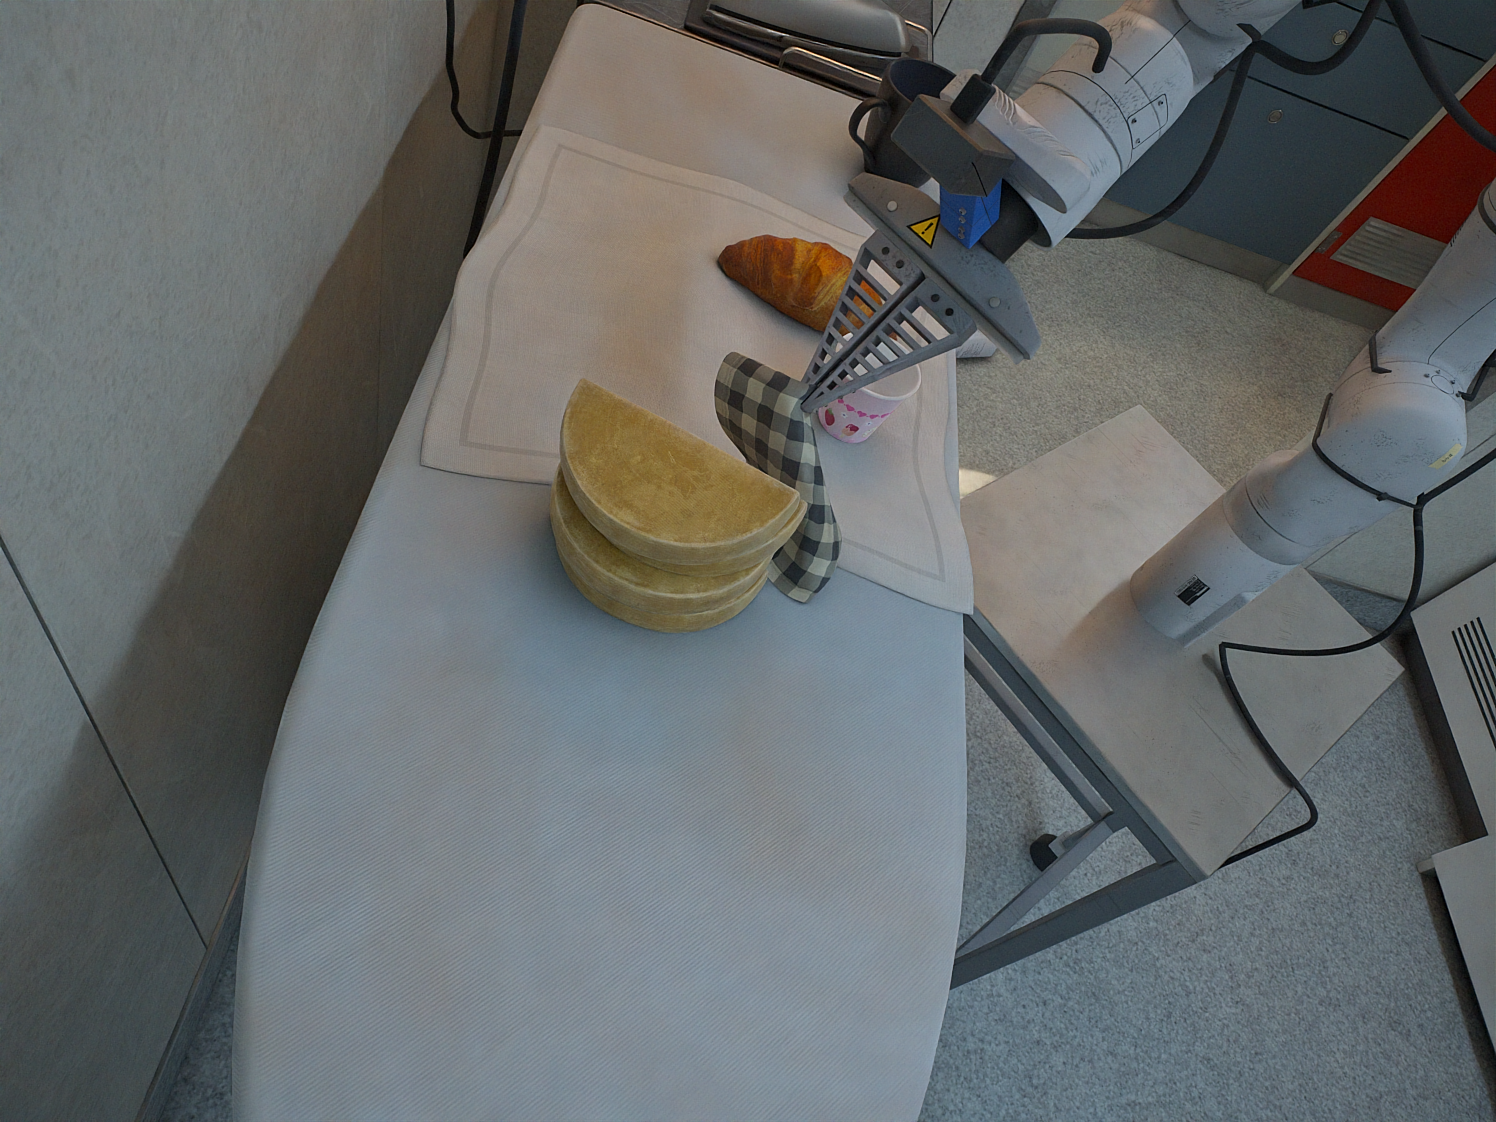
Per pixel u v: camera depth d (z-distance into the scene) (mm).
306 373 912
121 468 589
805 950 535
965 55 1328
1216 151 571
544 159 826
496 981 482
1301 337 2832
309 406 951
